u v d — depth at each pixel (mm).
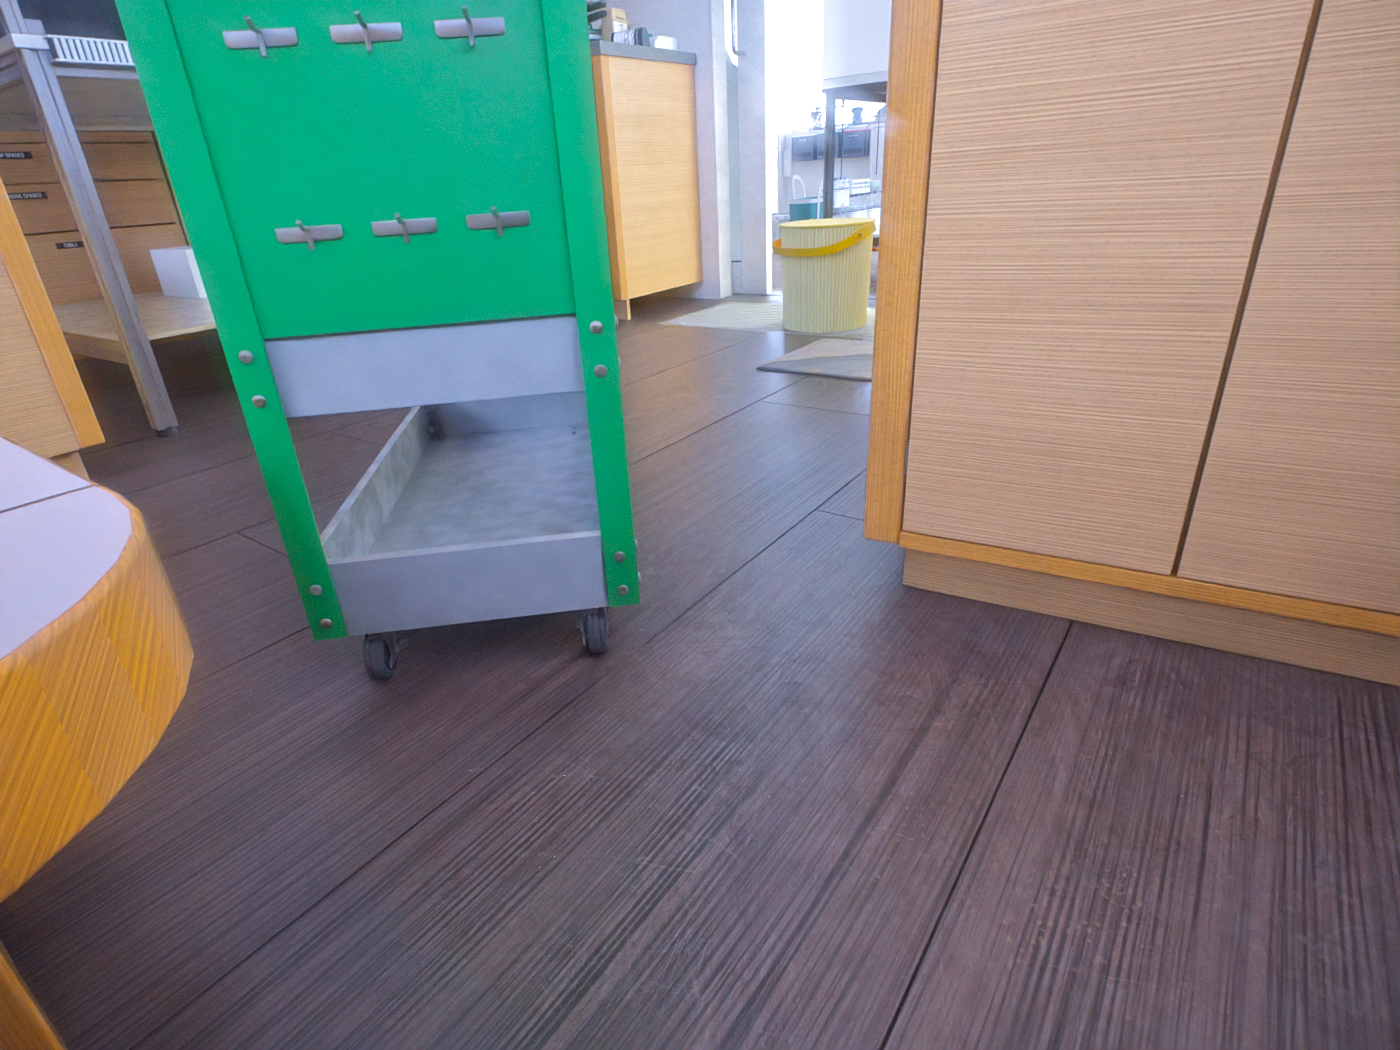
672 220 3005
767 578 996
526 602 801
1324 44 553
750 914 547
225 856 626
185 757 742
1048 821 606
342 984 517
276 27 571
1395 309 590
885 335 800
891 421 835
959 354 769
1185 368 675
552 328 694
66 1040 494
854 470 1328
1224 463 688
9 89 1629
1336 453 644
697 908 554
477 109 609
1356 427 630
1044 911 534
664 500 1258
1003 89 663
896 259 765
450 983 513
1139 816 605
